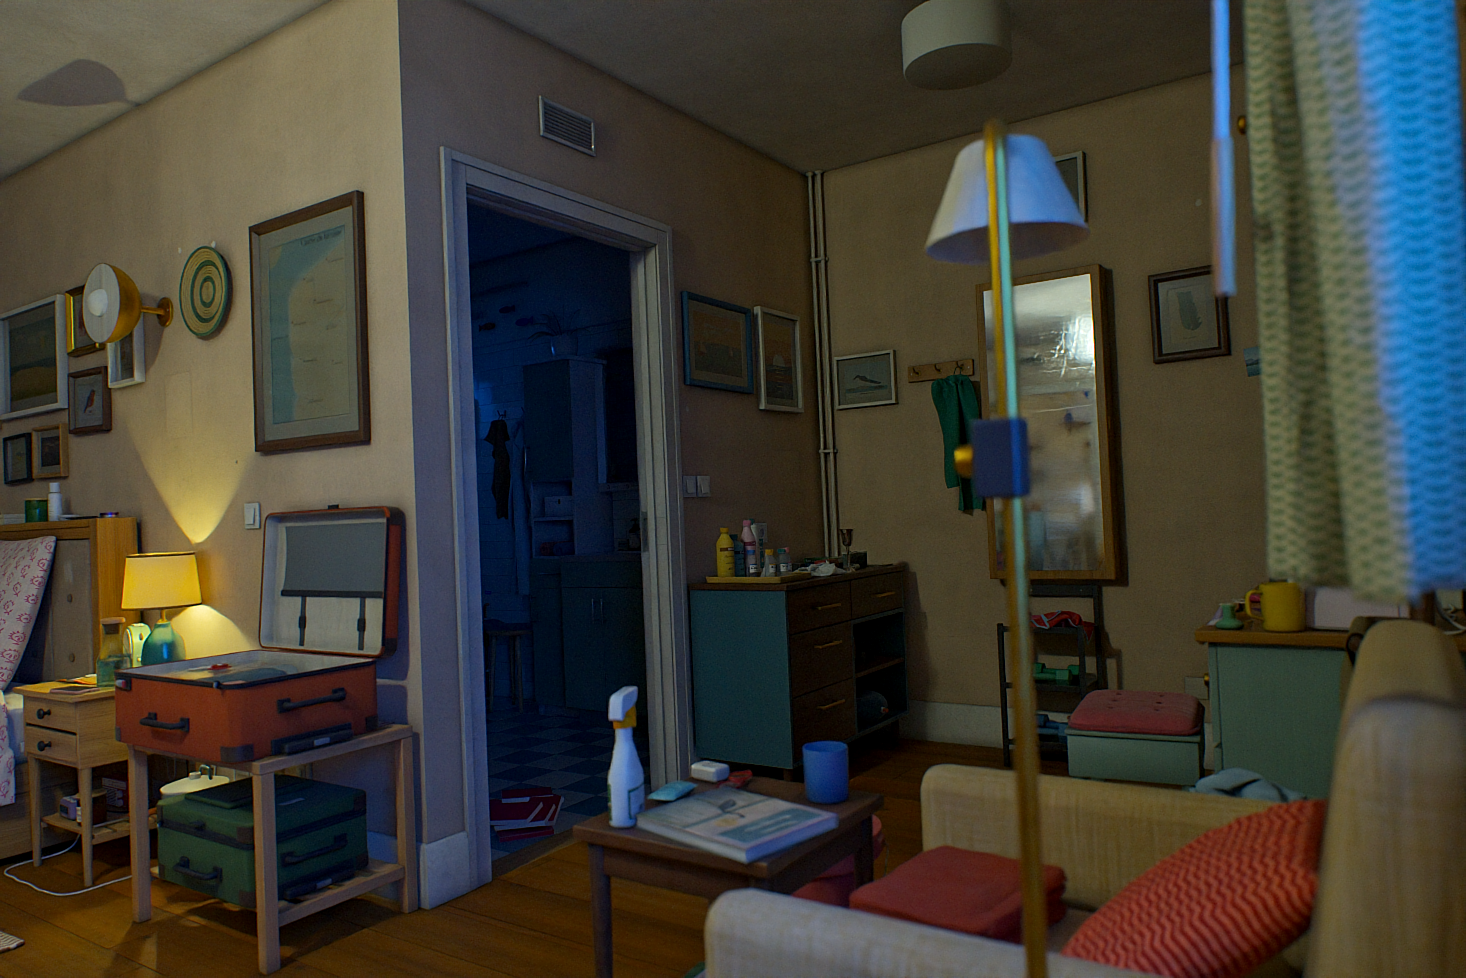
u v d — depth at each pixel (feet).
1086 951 3.565
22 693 10.309
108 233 12.245
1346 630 6.396
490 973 7.508
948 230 3.344
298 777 9.351
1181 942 3.263
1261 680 6.530
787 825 5.178
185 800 8.715
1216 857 3.522
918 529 14.359
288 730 7.978
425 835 8.899
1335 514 2.616
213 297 10.785
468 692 9.286
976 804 5.271
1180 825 4.707
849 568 13.115
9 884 9.918
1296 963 4.436
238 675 8.910
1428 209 2.462
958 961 3.219
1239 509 12.005
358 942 8.172
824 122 13.227
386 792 9.210
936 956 3.261
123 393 12.046
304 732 8.090
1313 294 2.649
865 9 10.257
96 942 8.402
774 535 14.039
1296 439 2.650
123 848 10.910
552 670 17.069
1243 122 5.647
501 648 19.282
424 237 9.188
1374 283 2.232
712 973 3.729
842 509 15.056
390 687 9.170
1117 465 12.799
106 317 10.809
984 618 13.809
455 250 9.439
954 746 13.833
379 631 9.017
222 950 8.131
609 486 16.951
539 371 17.212
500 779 13.132
